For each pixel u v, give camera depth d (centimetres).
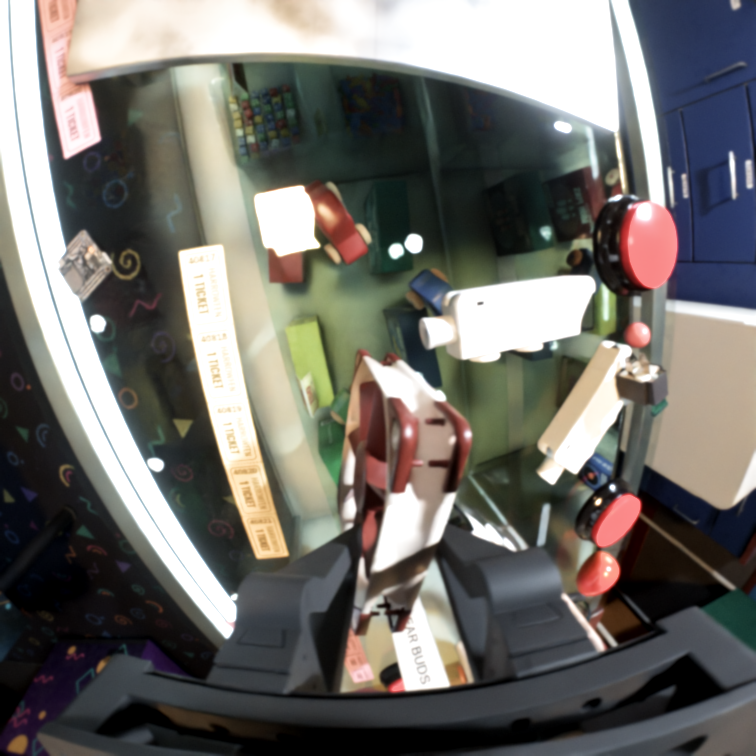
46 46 10.4
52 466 105.1
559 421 24.1
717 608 98.7
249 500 22.2
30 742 67.9
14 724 73.1
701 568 128.7
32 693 91.8
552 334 19.5
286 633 6.1
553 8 14.0
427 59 14.6
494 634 5.9
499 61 15.1
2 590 64.9
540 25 14.4
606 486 28.7
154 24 11.2
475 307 18.1
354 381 20.1
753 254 64.2
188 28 11.7
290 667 5.1
